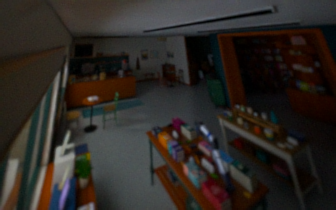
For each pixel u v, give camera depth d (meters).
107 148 3.279
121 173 2.650
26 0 0.671
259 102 5.549
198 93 6.603
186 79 7.931
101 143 3.445
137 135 3.716
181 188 2.175
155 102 5.707
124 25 2.770
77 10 1.415
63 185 1.721
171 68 8.767
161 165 2.584
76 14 1.614
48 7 1.144
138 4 1.225
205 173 1.817
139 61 9.031
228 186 1.614
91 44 8.144
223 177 1.660
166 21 2.308
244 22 2.613
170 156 2.110
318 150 3.117
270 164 2.544
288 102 5.506
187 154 2.142
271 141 2.413
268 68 7.280
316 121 4.211
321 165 2.747
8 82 0.494
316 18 2.252
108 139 3.582
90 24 2.529
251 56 7.590
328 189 2.308
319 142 3.357
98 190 2.353
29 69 0.711
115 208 2.094
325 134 3.633
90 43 8.162
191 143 2.370
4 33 0.504
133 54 9.007
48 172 2.107
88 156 2.364
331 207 2.062
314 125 4.018
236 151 3.127
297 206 2.081
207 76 6.044
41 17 0.968
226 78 5.026
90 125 4.041
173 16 1.851
